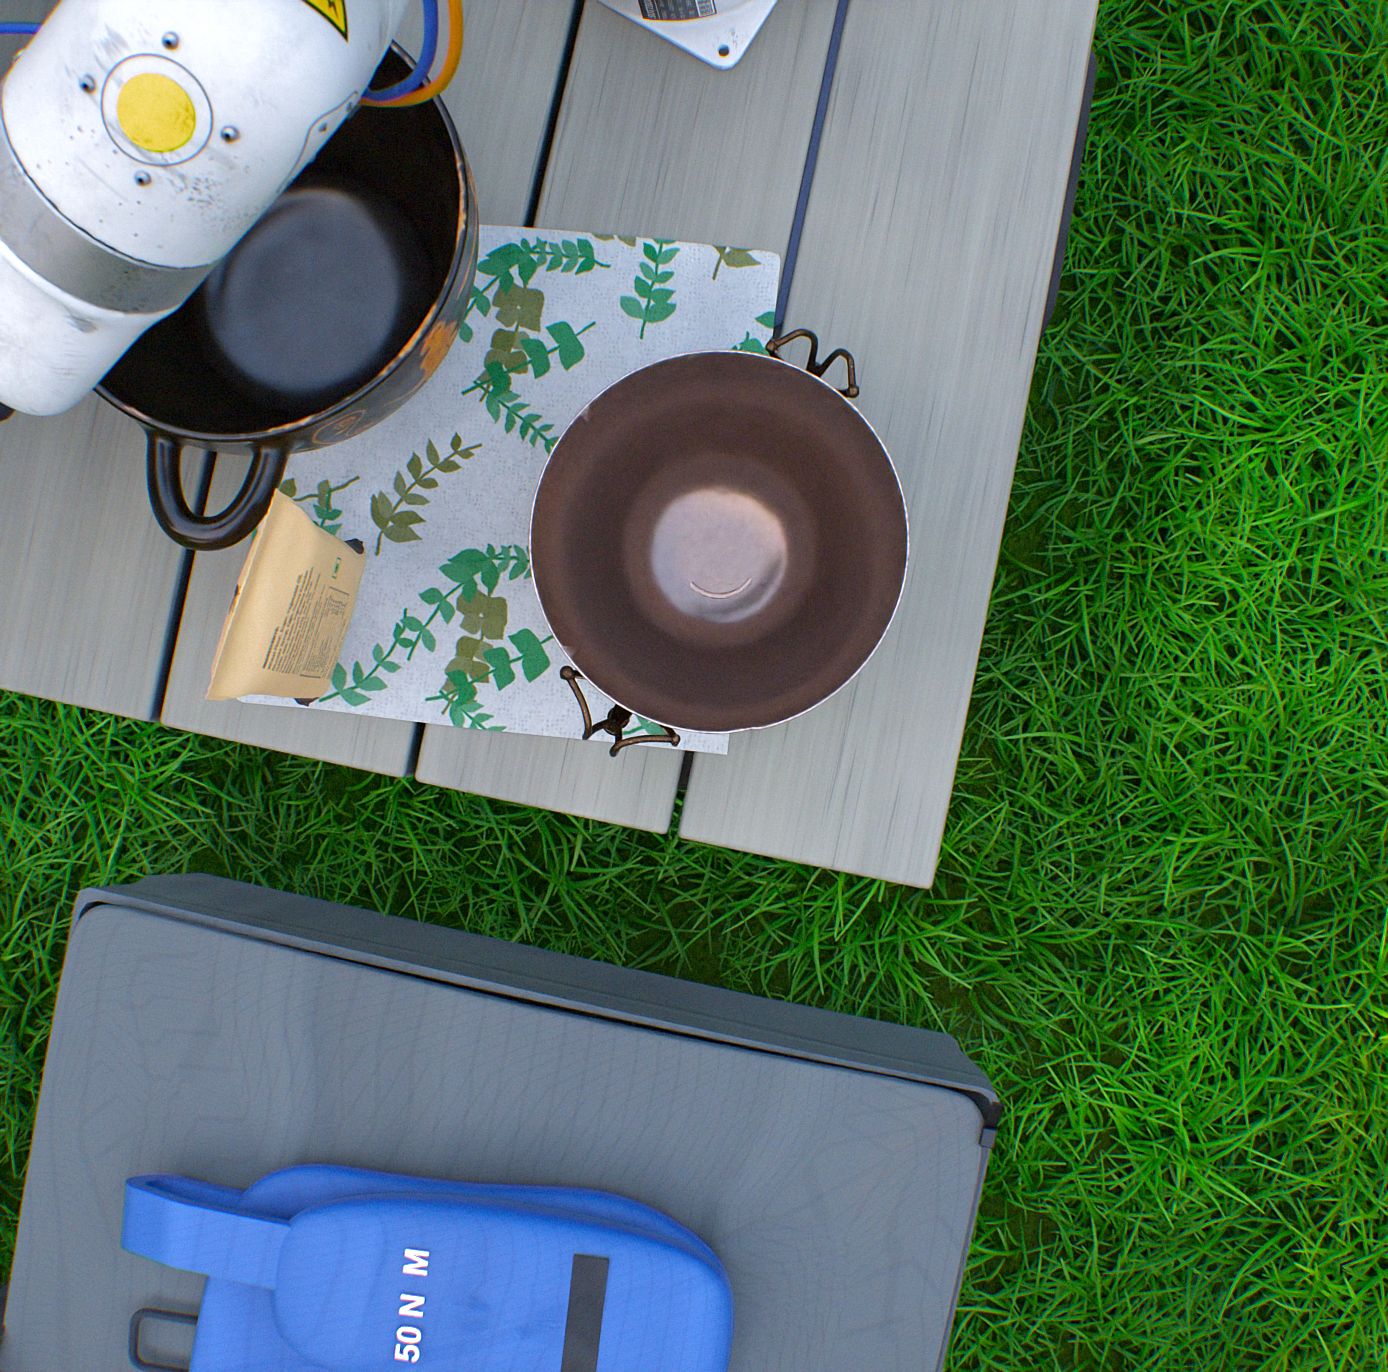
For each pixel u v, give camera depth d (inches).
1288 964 64.65
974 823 63.29
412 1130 52.28
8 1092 63.89
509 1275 48.53
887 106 32.06
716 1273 49.25
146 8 16.20
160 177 17.22
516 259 31.94
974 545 31.76
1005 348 31.89
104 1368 52.03
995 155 32.02
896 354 31.89
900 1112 52.26
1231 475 63.81
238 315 31.45
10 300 18.80
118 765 63.94
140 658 31.74
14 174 17.54
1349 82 64.07
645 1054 52.35
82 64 16.66
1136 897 63.21
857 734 31.65
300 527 25.72
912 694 31.67
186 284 18.96
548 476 28.26
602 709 31.66
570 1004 52.95
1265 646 64.60
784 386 28.52
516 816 63.45
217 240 18.38
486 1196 50.99
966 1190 52.18
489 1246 48.60
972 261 31.95
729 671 29.93
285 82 16.68
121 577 31.80
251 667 25.54
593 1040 52.37
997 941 63.15
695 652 30.44
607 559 30.20
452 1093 52.32
